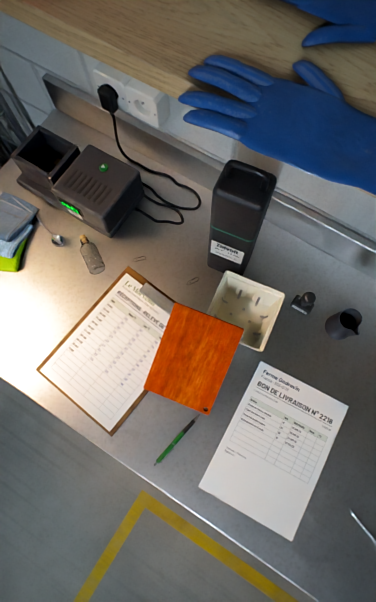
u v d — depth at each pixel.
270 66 0.392
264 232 0.942
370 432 0.807
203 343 0.794
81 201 0.852
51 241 0.947
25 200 0.981
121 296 0.899
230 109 0.361
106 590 1.509
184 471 0.794
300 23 0.407
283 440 0.806
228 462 0.796
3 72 1.106
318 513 0.766
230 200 0.606
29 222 0.959
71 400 0.835
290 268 0.914
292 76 0.388
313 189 0.793
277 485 0.781
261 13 0.412
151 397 0.837
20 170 1.007
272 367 0.849
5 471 1.639
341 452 0.798
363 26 0.386
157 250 0.934
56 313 0.895
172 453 0.804
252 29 0.406
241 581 1.508
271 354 0.858
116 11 0.417
